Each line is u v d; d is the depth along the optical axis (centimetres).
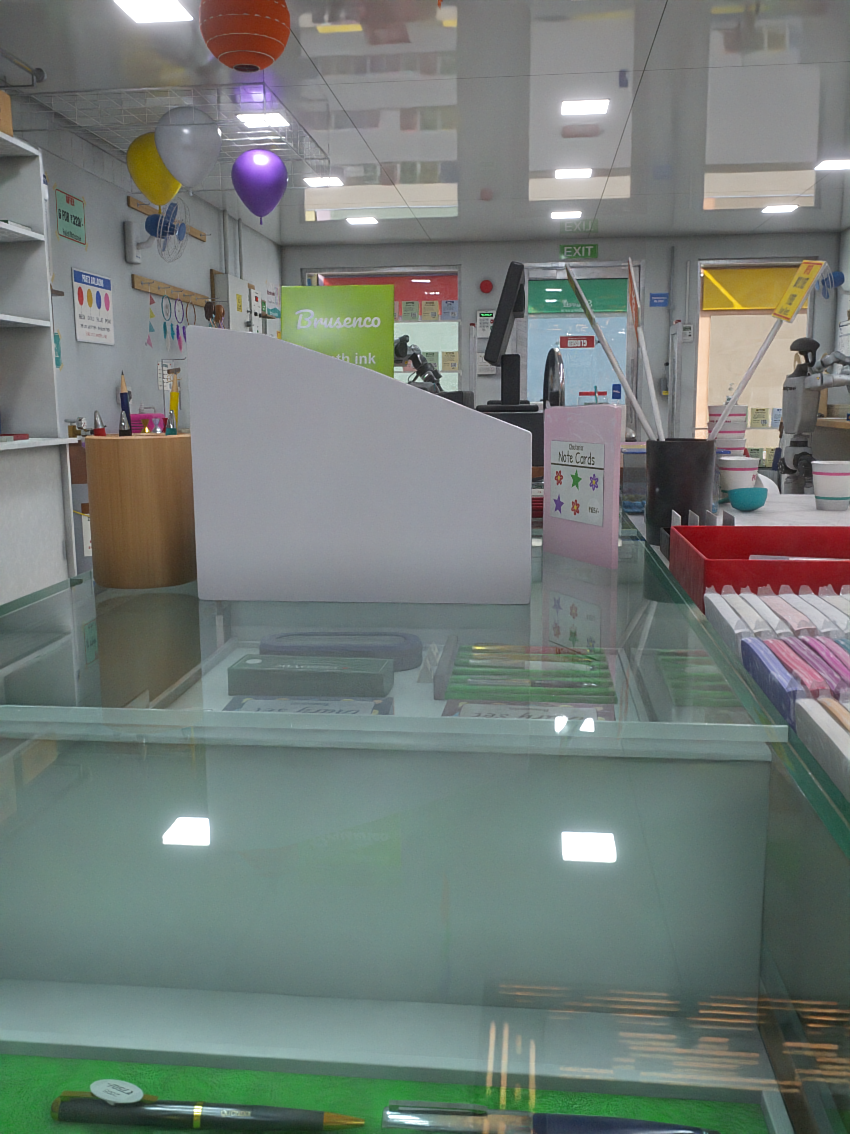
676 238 783.6
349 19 328.9
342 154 511.0
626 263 789.6
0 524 333.7
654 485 126.0
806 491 521.7
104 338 483.2
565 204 649.5
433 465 75.8
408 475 76.1
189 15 322.9
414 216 687.7
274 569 78.5
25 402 373.6
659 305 792.8
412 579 77.4
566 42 352.1
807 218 709.2
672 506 124.7
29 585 353.3
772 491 252.8
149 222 503.3
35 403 373.2
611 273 796.1
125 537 83.8
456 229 742.5
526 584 76.5
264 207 467.9
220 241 661.2
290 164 531.8
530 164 536.7
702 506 124.9
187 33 340.2
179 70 378.3
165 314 564.2
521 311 206.8
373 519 76.9
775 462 773.7
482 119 448.8
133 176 435.2
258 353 75.8
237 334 75.8
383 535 77.1
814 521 149.7
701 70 383.7
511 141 487.9
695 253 783.9
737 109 436.6
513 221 710.8
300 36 343.9
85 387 464.7
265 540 78.2
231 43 270.8
